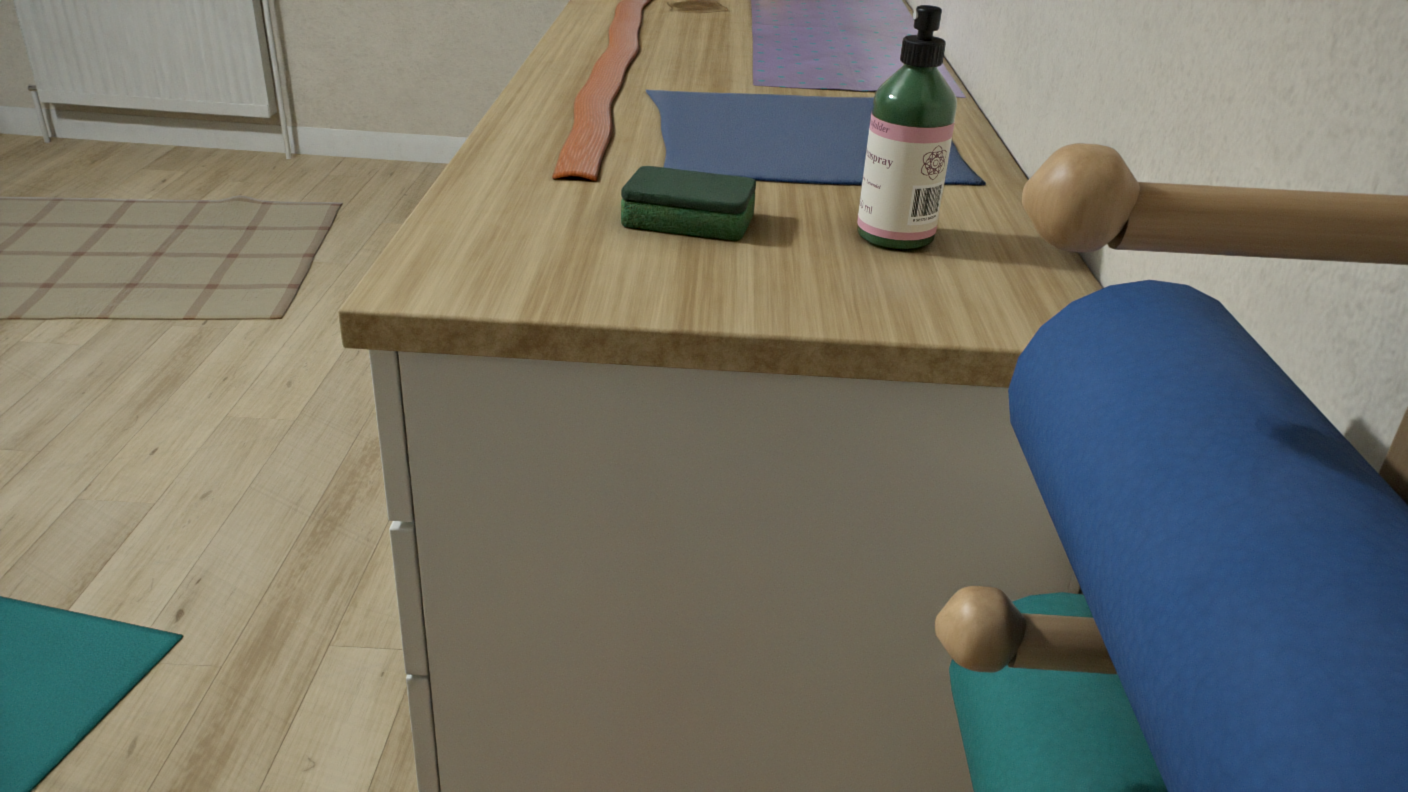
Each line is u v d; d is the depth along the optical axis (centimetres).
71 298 266.2
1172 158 68.9
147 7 339.2
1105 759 47.4
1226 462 35.3
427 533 78.6
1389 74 47.3
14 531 189.8
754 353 69.3
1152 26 73.6
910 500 76.0
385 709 158.9
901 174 79.0
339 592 180.1
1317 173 52.3
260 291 275.3
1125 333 43.5
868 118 112.6
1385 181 47.0
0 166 342.2
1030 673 52.7
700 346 69.2
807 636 82.5
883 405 72.3
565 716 87.3
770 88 122.0
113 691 158.9
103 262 285.1
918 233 81.3
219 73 348.2
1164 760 32.1
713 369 70.0
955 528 77.1
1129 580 35.2
